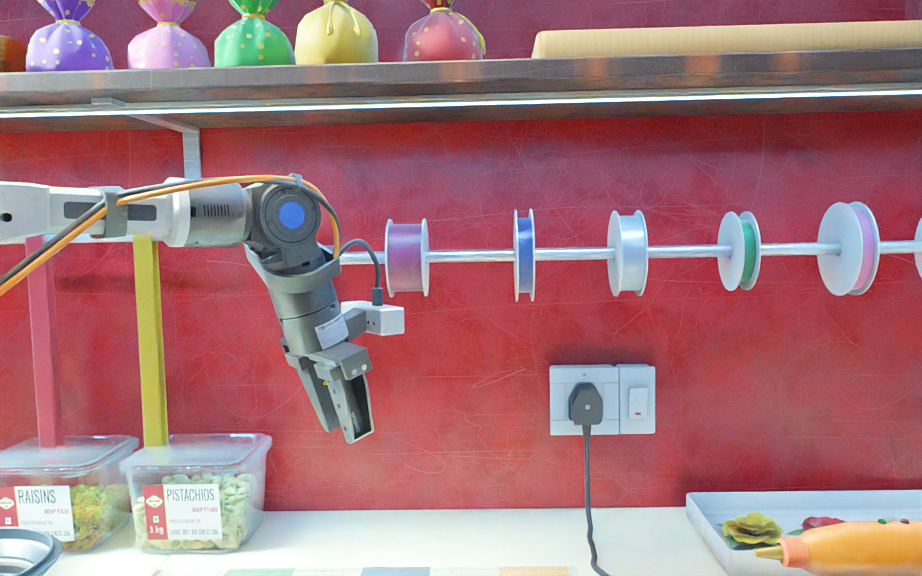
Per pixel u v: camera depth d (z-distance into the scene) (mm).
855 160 912
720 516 911
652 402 907
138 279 880
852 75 681
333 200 933
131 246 944
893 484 944
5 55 817
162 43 774
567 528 895
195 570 802
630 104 817
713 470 948
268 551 848
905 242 832
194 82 678
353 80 674
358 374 648
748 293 929
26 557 739
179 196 598
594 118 916
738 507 921
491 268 935
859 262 791
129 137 933
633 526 897
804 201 918
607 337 938
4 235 528
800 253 836
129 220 581
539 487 956
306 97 733
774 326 932
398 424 954
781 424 941
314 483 963
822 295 927
